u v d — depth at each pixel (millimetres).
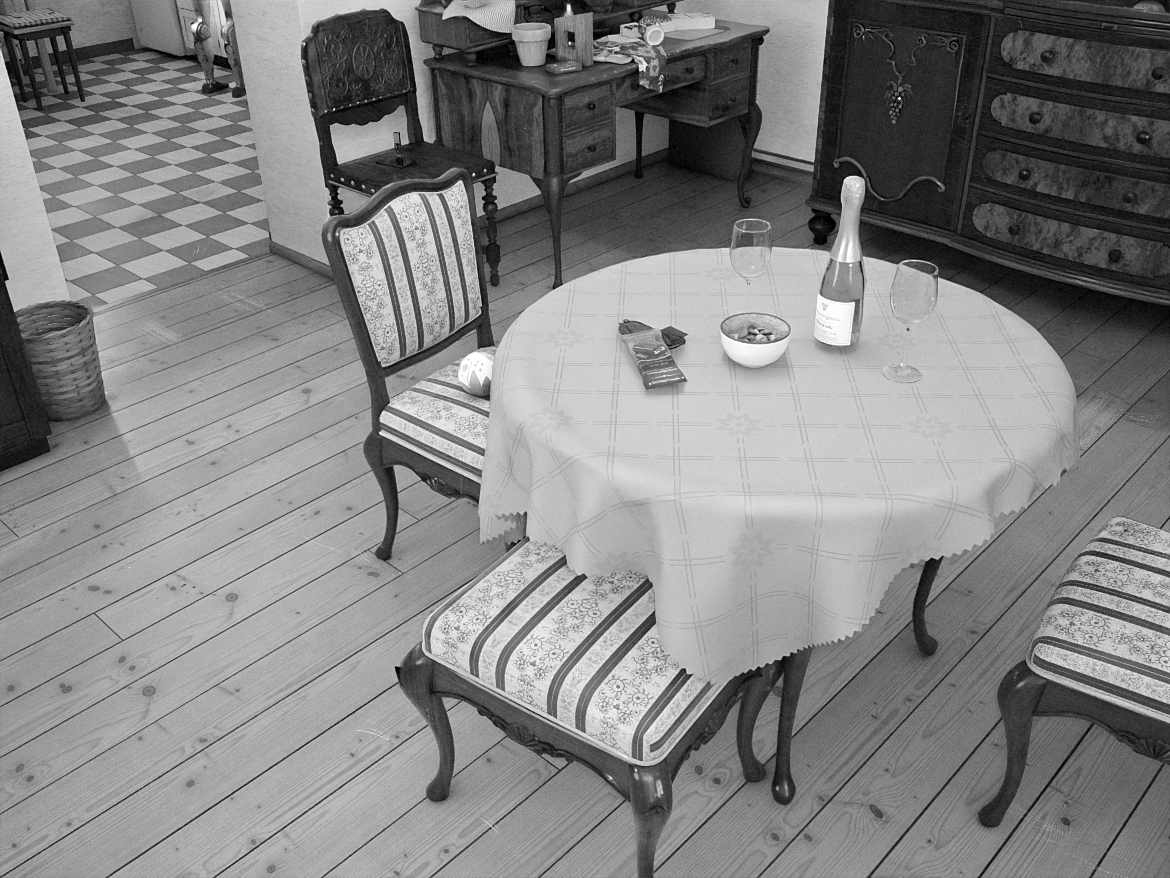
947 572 2741
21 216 3399
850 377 2014
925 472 1746
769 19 4983
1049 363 2026
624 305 2293
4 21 6345
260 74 4161
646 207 4958
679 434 1859
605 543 1834
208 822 2144
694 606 1742
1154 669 1800
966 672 2446
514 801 2172
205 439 3349
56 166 5637
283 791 2204
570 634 1886
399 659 2519
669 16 4537
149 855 2082
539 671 1836
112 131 6147
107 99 6729
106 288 4322
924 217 4134
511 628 1909
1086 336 3804
